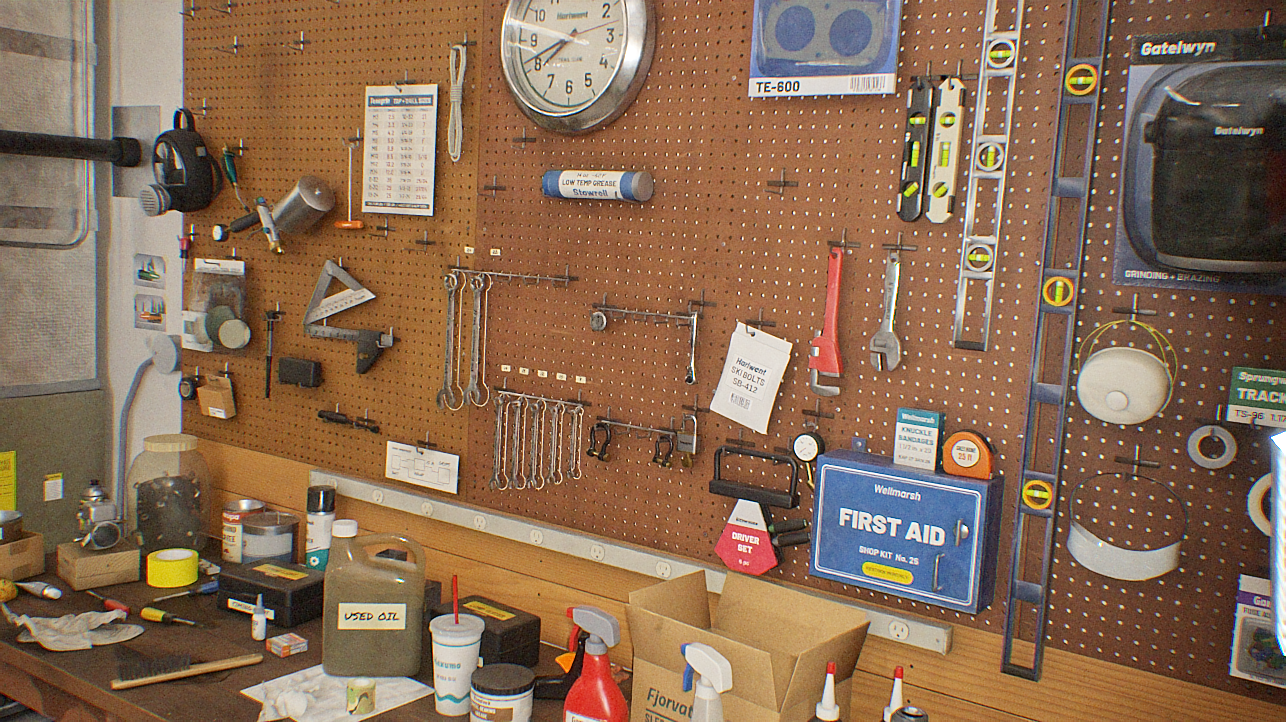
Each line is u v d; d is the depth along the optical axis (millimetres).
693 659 1666
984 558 1771
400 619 2157
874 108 1905
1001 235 1760
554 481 2326
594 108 2176
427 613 2473
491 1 2365
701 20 2083
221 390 2910
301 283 2767
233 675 2154
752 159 2042
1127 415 1660
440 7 2447
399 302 2580
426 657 2287
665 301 2169
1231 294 1623
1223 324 1631
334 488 2667
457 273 2466
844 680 1856
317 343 2749
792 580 2053
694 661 1664
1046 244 1719
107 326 3301
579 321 2290
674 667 1843
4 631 2316
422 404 2560
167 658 2123
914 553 1817
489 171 2400
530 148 2332
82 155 3019
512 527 2393
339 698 2072
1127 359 1647
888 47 1840
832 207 1960
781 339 2033
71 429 3188
